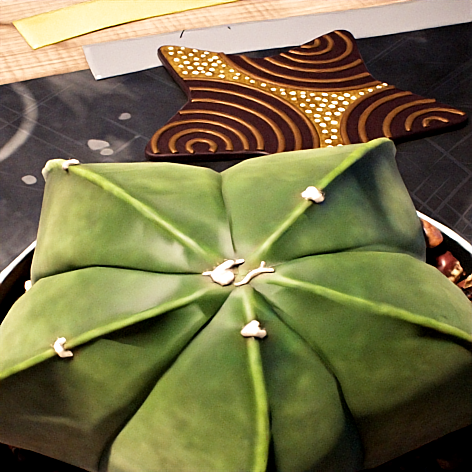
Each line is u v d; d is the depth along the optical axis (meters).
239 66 0.418
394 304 0.101
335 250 0.104
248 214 0.105
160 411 0.102
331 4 0.468
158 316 0.100
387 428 0.107
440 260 0.141
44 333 0.106
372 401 0.103
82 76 0.416
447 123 0.400
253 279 0.101
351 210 0.107
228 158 0.381
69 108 0.400
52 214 0.118
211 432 0.100
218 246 0.103
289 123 0.393
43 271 0.116
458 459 0.130
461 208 0.370
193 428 0.101
